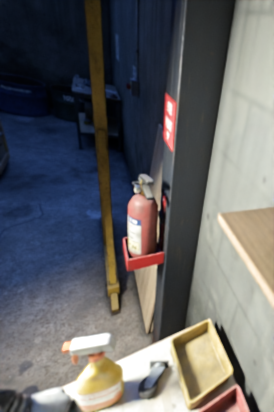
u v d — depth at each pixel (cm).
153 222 88.8
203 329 85.0
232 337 82.6
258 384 70.0
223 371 76.8
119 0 270.1
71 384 62.4
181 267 107.1
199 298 109.1
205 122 78.5
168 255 98.4
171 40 70.5
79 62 392.1
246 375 75.9
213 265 92.4
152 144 172.9
